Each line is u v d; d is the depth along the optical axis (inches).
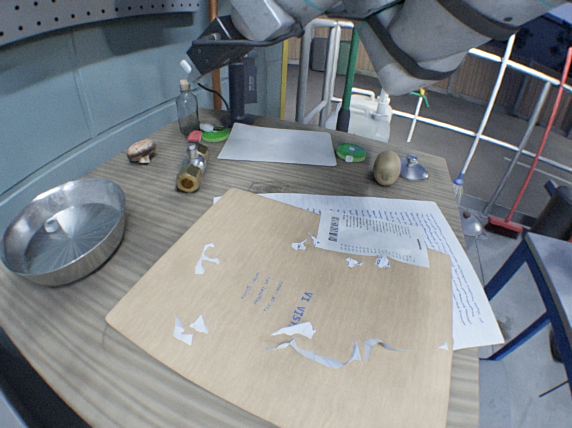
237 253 10.24
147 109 18.21
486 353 37.23
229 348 7.32
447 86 289.13
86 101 13.32
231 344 7.43
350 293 9.05
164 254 9.96
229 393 6.29
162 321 7.79
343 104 25.16
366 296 8.96
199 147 14.70
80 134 13.61
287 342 7.53
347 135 20.00
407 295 8.97
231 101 19.45
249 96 19.84
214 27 11.39
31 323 6.97
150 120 18.87
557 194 47.45
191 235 10.85
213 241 10.65
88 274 9.01
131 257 9.90
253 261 10.00
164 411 5.82
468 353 7.27
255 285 9.16
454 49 8.29
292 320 8.13
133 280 9.07
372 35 10.86
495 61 45.58
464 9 6.16
